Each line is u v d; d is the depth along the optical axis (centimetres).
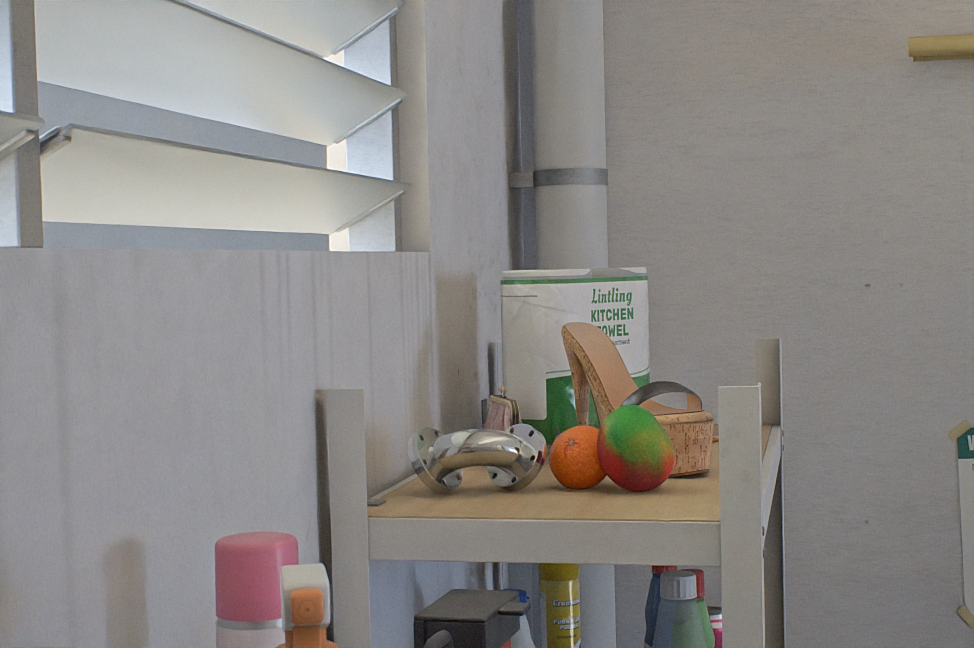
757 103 234.7
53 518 93.5
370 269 160.5
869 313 232.7
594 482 154.2
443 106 192.9
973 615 231.5
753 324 236.6
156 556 107.9
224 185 134.3
